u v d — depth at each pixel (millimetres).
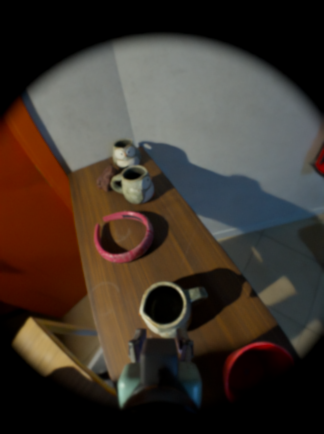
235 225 1458
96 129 608
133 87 544
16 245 739
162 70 515
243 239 1554
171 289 354
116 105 574
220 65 520
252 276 1350
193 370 105
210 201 1131
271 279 1314
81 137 605
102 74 482
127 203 537
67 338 1210
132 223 488
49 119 512
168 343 108
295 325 1091
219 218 1320
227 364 221
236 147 823
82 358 1120
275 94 623
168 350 98
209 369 276
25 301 936
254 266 1396
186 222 470
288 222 1599
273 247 1472
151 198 539
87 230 491
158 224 476
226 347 294
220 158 863
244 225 1489
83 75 460
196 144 775
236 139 786
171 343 108
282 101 650
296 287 1247
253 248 1491
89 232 486
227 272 378
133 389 92
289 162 963
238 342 296
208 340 305
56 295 1123
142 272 400
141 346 171
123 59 466
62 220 870
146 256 423
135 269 406
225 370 215
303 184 1165
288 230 1551
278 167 983
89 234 482
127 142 619
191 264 398
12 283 812
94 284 394
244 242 1535
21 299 905
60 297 1165
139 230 471
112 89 529
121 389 93
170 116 652
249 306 331
